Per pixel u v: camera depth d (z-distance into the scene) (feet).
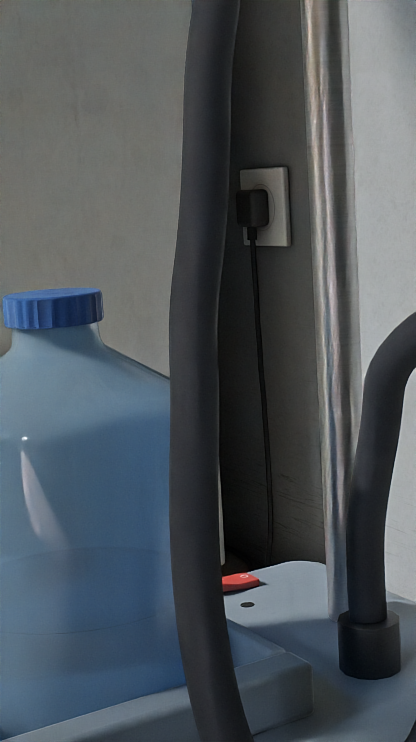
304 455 4.191
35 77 3.667
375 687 2.120
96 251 3.840
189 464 1.669
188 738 1.888
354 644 2.150
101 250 3.849
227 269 4.469
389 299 3.671
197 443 1.671
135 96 3.854
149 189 3.917
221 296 4.533
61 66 3.708
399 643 2.175
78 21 3.722
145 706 1.877
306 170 3.953
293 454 4.251
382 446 2.071
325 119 2.262
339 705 2.057
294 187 4.025
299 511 4.268
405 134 3.504
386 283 3.673
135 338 3.950
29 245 3.716
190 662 1.662
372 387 2.005
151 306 3.968
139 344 3.960
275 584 2.687
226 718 1.660
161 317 3.993
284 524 4.366
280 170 4.029
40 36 3.661
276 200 4.073
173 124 3.938
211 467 1.679
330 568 2.426
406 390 3.659
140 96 3.863
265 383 4.348
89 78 3.762
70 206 3.775
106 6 3.766
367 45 3.598
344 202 2.289
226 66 1.758
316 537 4.196
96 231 3.832
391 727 1.999
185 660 1.668
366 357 3.809
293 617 2.480
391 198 3.598
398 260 3.609
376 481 2.102
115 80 3.810
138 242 3.917
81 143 3.772
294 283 4.101
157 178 3.928
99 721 1.834
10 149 3.649
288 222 4.057
